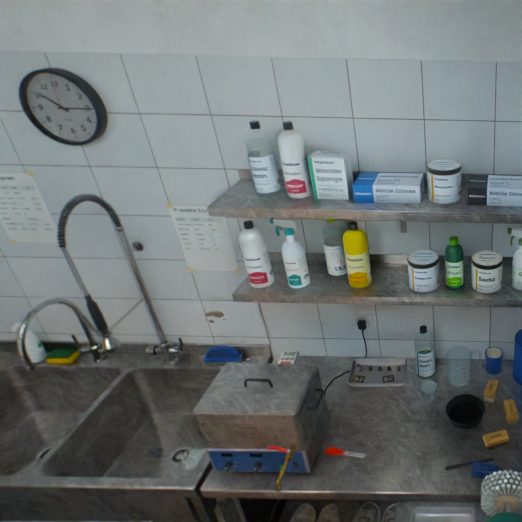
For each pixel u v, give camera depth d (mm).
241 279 2079
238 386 1694
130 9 1573
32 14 1581
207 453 1689
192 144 1792
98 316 1787
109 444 2056
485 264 1797
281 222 1744
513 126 1755
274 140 1783
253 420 1607
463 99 1709
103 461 2024
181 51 1635
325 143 1788
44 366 2187
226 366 1777
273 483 1714
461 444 1872
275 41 1619
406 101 1713
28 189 1877
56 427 2230
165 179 1859
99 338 2239
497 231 1962
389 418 1972
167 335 2231
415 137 1776
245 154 1809
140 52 1637
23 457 2092
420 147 1794
